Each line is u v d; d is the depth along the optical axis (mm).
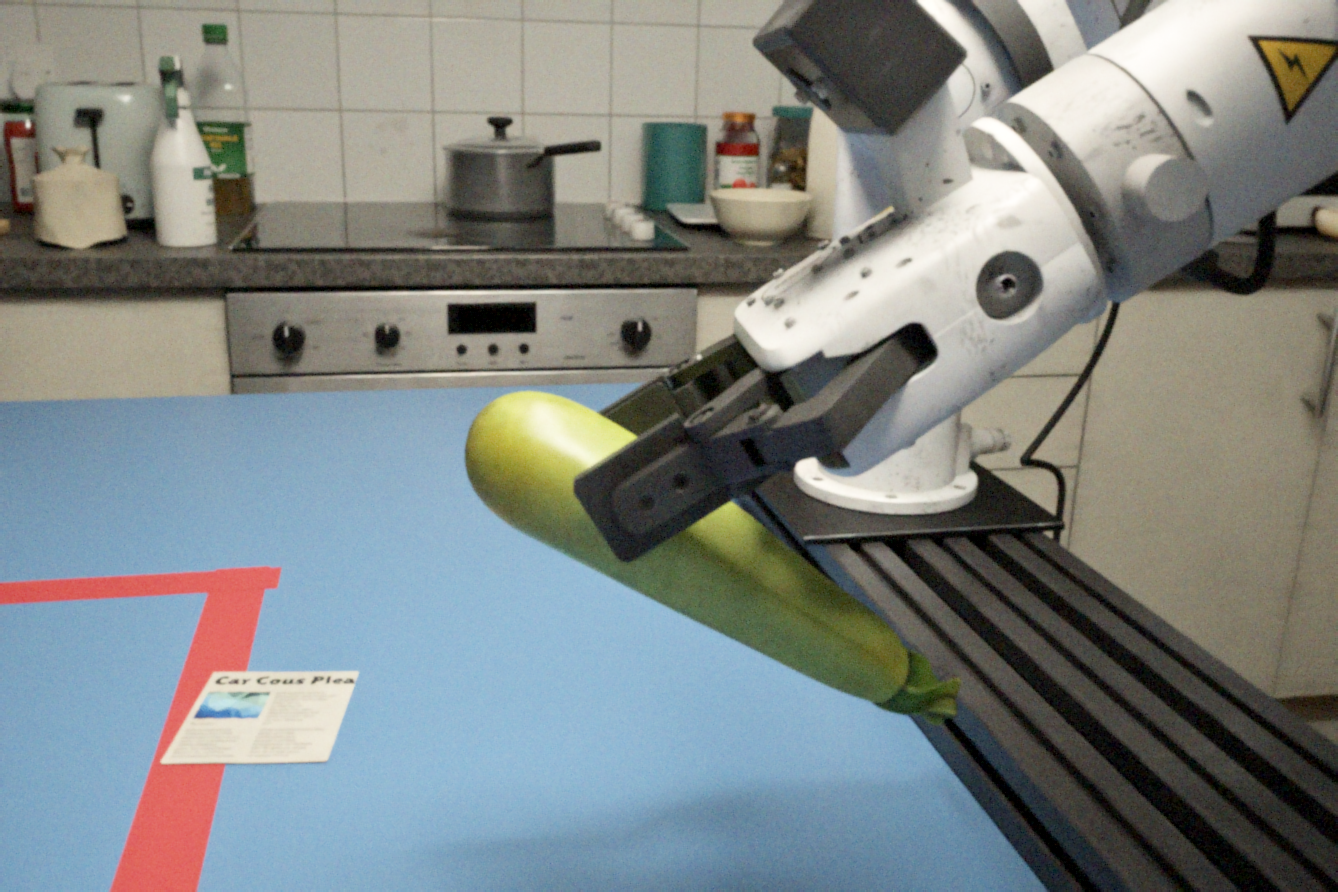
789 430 345
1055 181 367
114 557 824
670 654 710
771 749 614
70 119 1642
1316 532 1979
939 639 662
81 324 1522
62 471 987
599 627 741
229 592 775
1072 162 373
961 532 787
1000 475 1836
